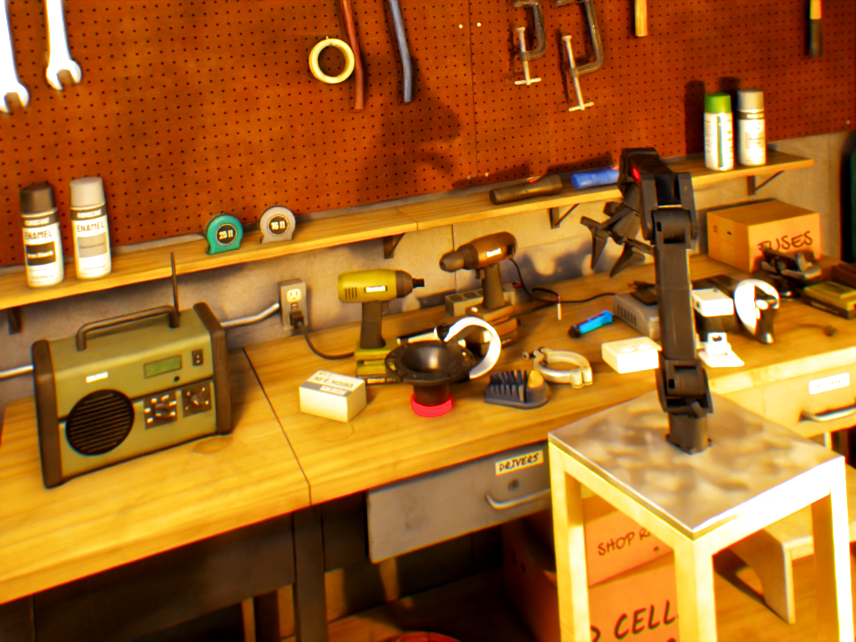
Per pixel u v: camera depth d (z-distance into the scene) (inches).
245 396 73.50
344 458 63.60
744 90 95.20
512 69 89.02
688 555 53.45
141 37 76.08
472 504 66.07
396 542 64.15
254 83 79.88
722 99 92.69
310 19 81.14
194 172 78.77
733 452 60.45
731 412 65.32
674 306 61.24
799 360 75.10
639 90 94.57
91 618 58.02
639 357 73.78
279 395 73.22
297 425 68.41
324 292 85.26
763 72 99.95
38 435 68.00
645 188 62.07
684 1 95.43
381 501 63.45
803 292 85.68
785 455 59.99
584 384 71.71
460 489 65.60
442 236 89.15
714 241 97.97
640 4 91.96
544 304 87.45
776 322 82.09
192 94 78.04
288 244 77.14
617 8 92.63
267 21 79.75
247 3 78.96
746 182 101.86
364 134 84.09
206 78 78.33
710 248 98.68
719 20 97.24
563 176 93.46
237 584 61.20
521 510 67.59
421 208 85.54
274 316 83.73
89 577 57.71
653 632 80.74
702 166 95.66
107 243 72.73
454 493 65.46
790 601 84.64
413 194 86.49
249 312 82.83
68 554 56.08
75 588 57.48
